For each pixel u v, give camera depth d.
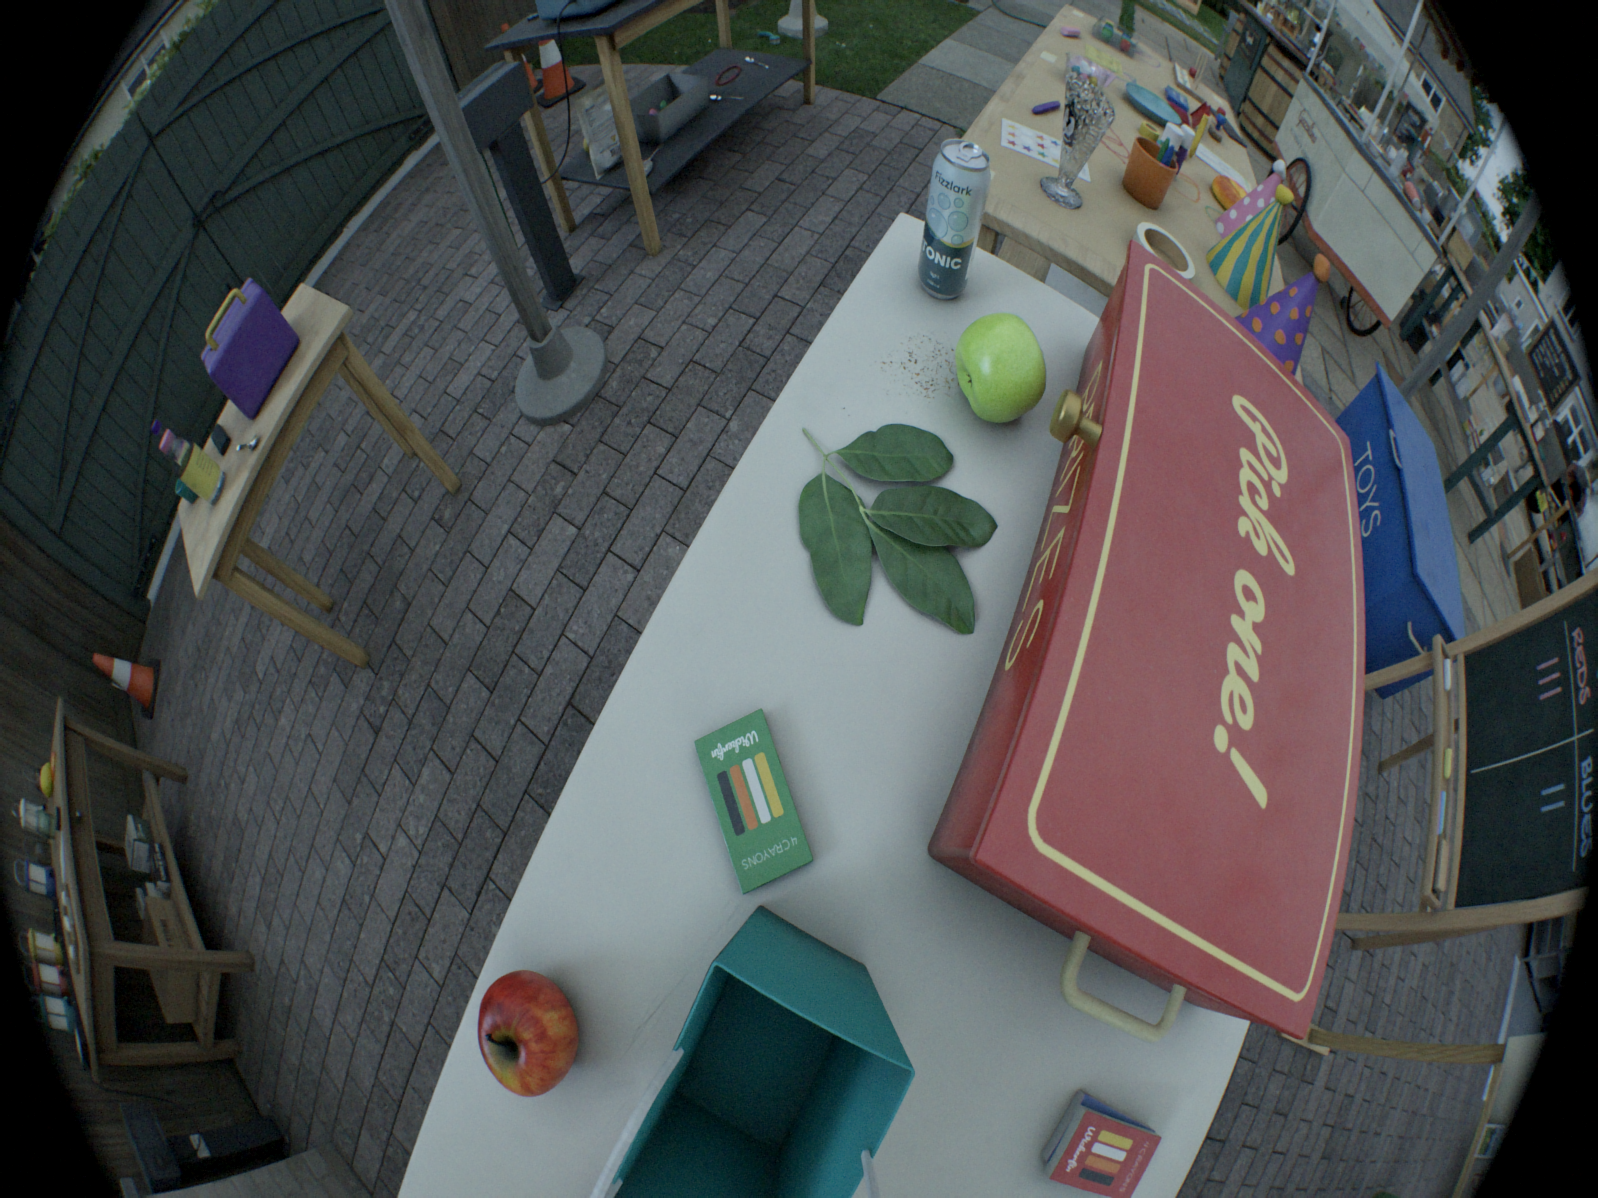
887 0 2.377
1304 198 1.242
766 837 0.324
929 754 0.347
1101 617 0.241
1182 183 0.608
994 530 0.391
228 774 1.051
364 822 1.026
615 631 1.149
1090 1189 0.227
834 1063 0.259
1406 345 1.616
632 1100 0.284
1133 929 0.197
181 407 1.230
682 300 1.434
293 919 0.933
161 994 0.505
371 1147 0.755
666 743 0.355
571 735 1.086
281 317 0.618
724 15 1.555
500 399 1.368
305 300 0.747
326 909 0.952
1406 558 0.725
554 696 1.111
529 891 0.326
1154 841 0.208
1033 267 1.188
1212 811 0.209
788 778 0.346
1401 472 0.756
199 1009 0.623
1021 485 0.402
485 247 1.624
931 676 0.362
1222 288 0.521
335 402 1.462
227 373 0.533
